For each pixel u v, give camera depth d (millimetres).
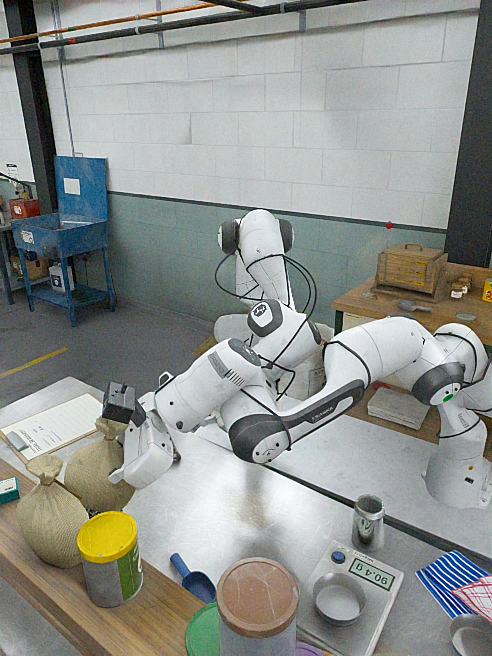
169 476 1329
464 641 903
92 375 3693
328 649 869
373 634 881
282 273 1239
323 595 951
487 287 2467
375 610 923
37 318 4748
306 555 1086
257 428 797
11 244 5743
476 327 2193
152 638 656
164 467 797
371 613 918
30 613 971
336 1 2595
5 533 825
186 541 1127
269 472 1337
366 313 2420
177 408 820
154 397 922
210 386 810
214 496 1257
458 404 1247
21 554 785
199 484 1299
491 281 2458
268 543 1118
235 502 1237
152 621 677
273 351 1029
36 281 5293
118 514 727
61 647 908
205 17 3091
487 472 1377
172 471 1348
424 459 1509
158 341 4223
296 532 1145
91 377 3666
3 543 805
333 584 970
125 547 671
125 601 703
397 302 2493
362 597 926
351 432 1642
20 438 1474
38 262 5328
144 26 3400
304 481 1435
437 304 2458
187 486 1293
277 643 473
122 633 663
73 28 3817
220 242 1402
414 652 888
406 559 1072
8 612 973
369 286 2725
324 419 855
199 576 1015
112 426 843
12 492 887
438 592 995
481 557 1190
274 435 804
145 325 4546
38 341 4265
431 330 2249
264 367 1008
